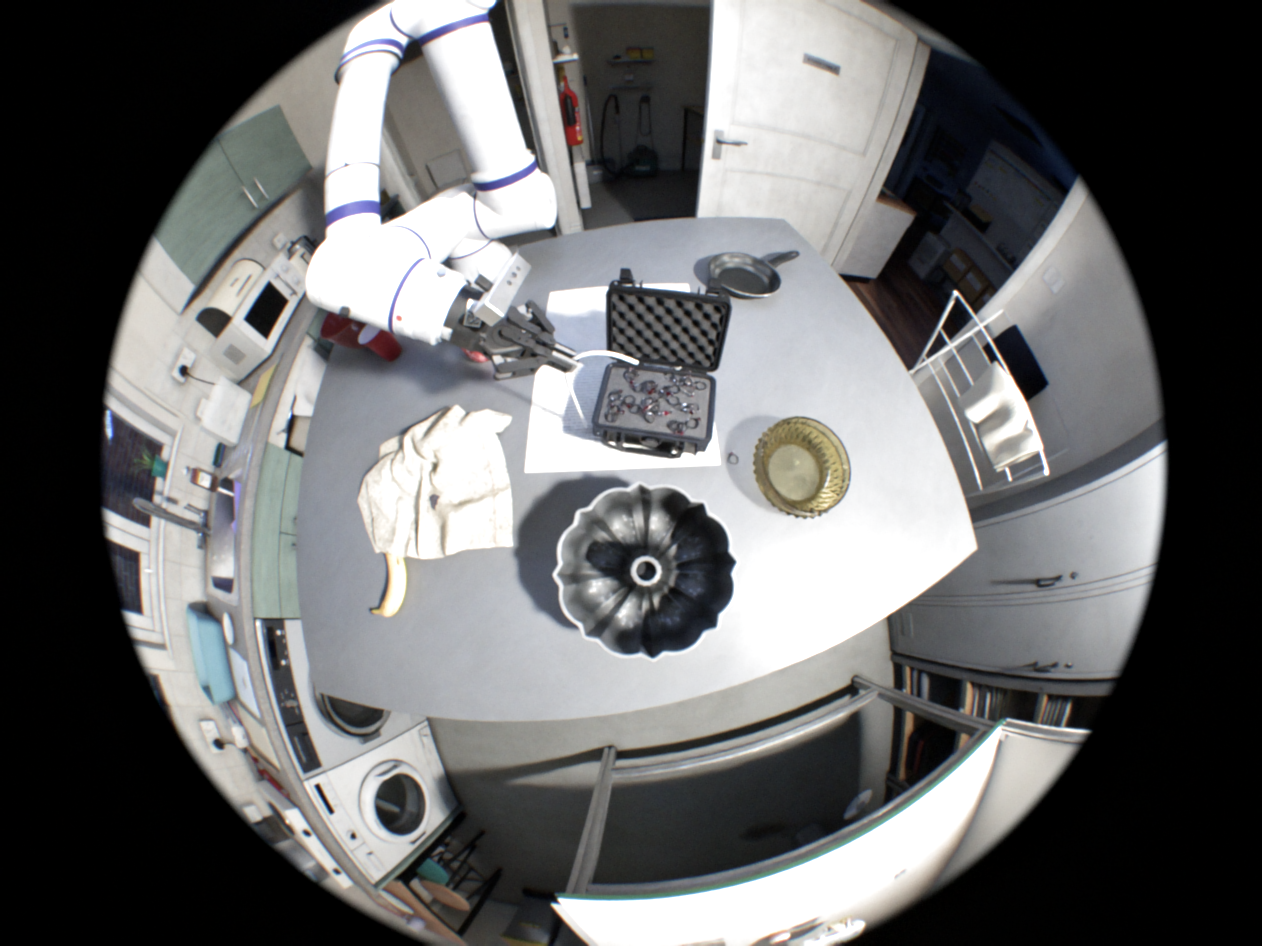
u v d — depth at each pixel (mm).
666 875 603
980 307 1371
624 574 465
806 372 624
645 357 542
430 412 627
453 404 630
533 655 456
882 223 1264
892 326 1690
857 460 550
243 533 418
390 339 647
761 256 776
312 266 171
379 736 636
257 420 540
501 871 553
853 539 498
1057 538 278
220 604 324
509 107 304
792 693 1015
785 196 1126
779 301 703
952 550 464
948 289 1794
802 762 868
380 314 242
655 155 2236
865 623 440
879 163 799
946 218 2185
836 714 786
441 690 425
